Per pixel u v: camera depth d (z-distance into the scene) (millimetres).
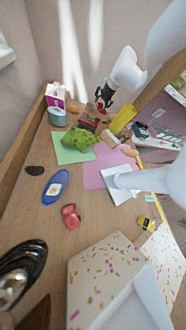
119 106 634
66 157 301
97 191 293
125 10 269
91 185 295
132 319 161
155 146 763
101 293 122
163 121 853
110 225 255
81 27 293
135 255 170
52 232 196
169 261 247
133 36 321
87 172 314
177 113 754
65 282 167
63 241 196
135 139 665
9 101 216
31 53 301
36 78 352
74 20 279
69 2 250
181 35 143
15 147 208
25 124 251
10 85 216
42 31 294
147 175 205
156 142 825
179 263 256
